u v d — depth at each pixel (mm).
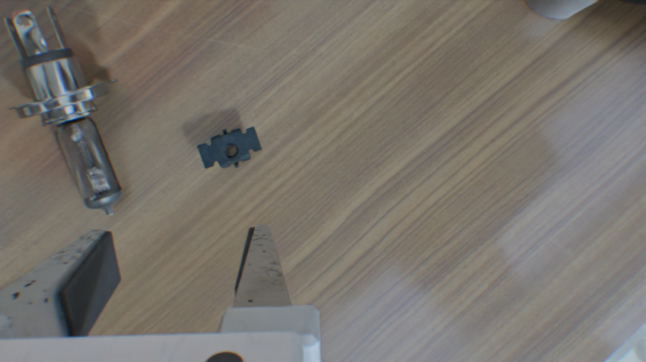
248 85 259
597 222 275
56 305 128
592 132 275
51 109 215
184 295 256
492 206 270
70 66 223
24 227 249
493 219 270
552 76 273
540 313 272
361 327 263
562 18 272
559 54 274
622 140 276
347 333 263
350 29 264
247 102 259
